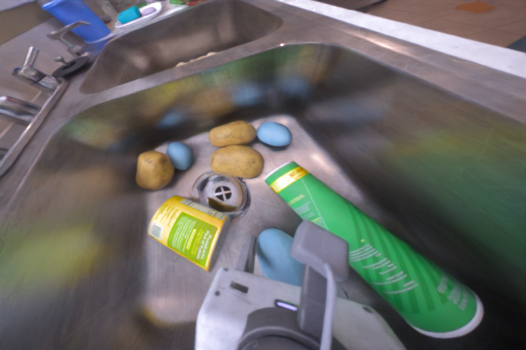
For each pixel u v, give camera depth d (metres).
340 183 0.236
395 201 0.181
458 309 0.111
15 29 0.379
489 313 0.123
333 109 0.215
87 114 0.234
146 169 0.257
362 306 0.097
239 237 0.231
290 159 0.281
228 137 0.272
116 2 0.716
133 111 0.255
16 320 0.124
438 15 1.308
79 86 0.290
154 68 0.582
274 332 0.077
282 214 0.234
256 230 0.231
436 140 0.119
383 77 0.136
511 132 0.086
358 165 0.215
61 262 0.162
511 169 0.091
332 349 0.071
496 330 0.116
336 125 0.223
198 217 0.210
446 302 0.114
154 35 0.477
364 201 0.214
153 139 0.357
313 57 0.192
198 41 0.519
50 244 0.160
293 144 0.296
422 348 0.122
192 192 0.293
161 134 0.345
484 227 0.114
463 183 0.115
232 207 0.283
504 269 0.114
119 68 0.442
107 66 0.394
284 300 0.100
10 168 0.185
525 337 0.105
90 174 0.230
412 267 0.129
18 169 0.179
